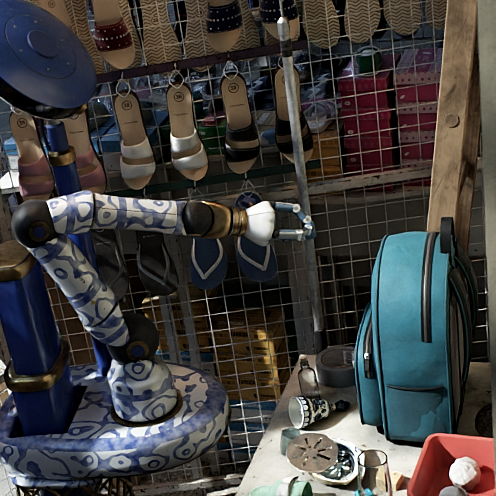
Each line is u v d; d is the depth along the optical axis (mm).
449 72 2360
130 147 2843
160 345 3257
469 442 2285
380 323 2278
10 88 2255
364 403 2409
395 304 2261
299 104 2829
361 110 2976
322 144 3045
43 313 2470
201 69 2897
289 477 2290
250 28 2838
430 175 2955
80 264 2340
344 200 3024
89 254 2546
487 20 1130
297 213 2426
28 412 2533
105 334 2403
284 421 2573
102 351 2661
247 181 3144
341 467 2389
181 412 2511
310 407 2507
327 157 2971
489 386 2549
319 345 2790
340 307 3741
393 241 2337
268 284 4080
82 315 2394
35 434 2561
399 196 3062
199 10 2793
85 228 2305
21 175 2951
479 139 2806
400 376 2312
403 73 2919
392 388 2332
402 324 2258
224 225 2374
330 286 3697
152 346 2440
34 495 2591
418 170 2949
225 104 2835
